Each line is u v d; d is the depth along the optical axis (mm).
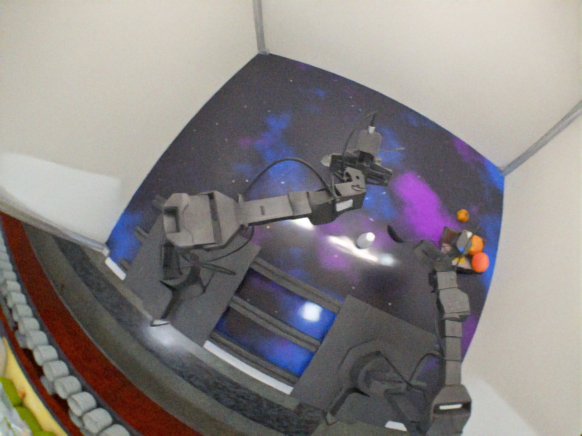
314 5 749
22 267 1113
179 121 924
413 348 645
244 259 748
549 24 221
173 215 387
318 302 711
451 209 844
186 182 884
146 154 841
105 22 354
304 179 883
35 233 1574
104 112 553
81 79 406
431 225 824
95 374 978
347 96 1019
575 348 192
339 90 1032
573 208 364
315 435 1135
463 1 398
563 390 161
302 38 955
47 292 1237
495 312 623
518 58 421
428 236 811
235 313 738
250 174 891
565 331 252
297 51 1047
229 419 1177
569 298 287
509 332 492
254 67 1092
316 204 441
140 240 771
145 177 896
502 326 544
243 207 418
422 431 222
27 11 134
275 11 853
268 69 1083
